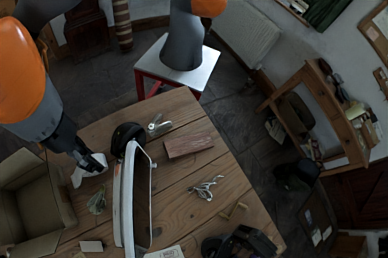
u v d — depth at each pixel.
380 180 0.858
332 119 0.898
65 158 0.347
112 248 0.317
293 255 1.204
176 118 0.485
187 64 0.694
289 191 1.290
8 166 0.171
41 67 0.116
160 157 0.434
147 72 0.679
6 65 0.055
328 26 0.732
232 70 1.703
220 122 1.421
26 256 0.126
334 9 0.571
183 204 0.411
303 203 1.415
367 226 1.043
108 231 0.330
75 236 0.292
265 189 1.343
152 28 1.616
